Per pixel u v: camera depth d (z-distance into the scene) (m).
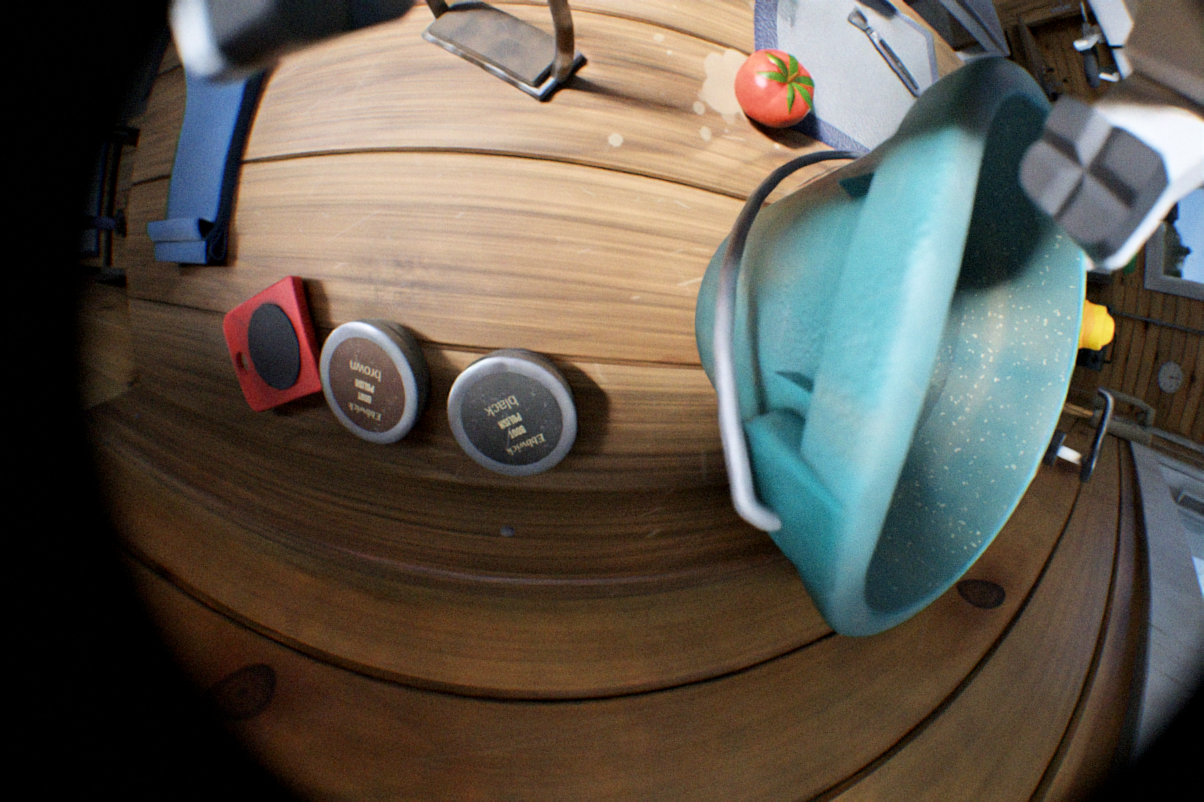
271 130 0.078
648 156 0.194
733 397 0.078
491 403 0.164
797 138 0.226
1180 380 0.429
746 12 0.188
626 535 0.185
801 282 0.090
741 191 0.220
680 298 0.221
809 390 0.069
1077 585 0.103
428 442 0.177
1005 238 0.149
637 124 0.187
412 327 0.162
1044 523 0.201
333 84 0.095
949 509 0.154
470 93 0.144
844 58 0.225
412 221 0.150
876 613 0.077
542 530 0.170
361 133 0.119
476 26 0.121
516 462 0.175
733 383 0.080
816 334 0.078
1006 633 0.097
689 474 0.253
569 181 0.181
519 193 0.172
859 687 0.093
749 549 0.187
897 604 0.093
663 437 0.238
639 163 0.193
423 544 0.122
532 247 0.182
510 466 0.174
